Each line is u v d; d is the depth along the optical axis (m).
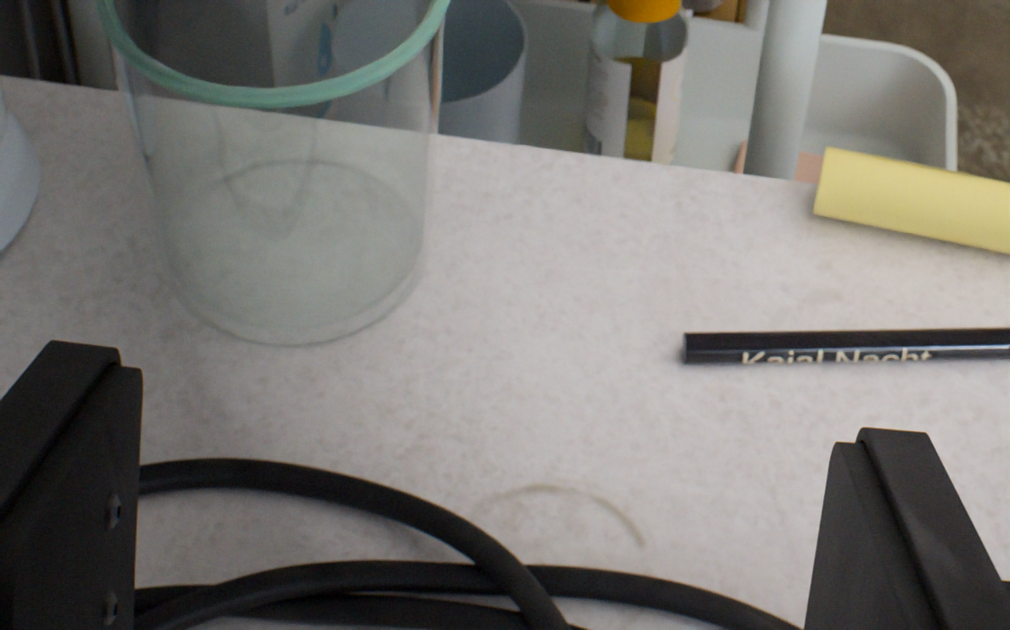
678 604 0.404
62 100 0.489
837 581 0.141
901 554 0.128
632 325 0.465
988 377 0.469
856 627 0.132
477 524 0.417
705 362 0.457
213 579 0.396
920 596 0.121
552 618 0.387
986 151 1.648
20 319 0.437
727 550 0.422
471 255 0.473
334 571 0.389
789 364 0.463
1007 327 0.473
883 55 0.925
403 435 0.431
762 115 0.543
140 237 0.461
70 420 0.126
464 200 0.486
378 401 0.437
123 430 0.136
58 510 0.116
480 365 0.449
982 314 0.484
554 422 0.441
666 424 0.445
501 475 0.428
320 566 0.389
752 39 0.921
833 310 0.478
